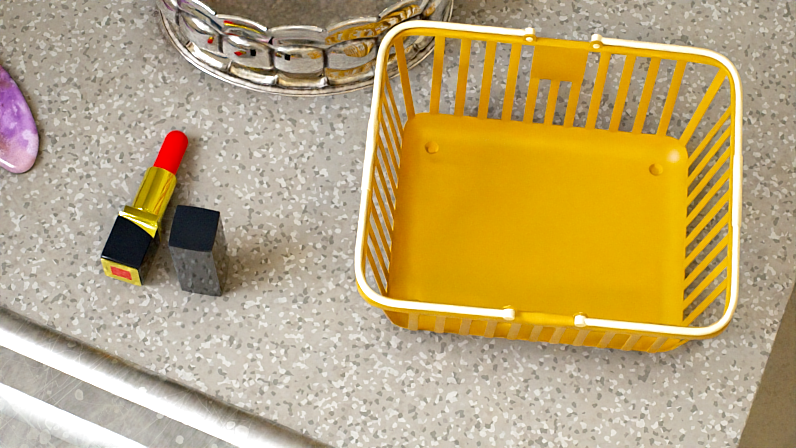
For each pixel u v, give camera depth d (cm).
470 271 84.4
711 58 80.5
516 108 88.1
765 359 83.5
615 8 90.4
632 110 88.2
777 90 88.9
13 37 88.9
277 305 83.9
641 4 90.5
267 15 88.2
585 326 75.7
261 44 84.1
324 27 88.0
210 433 81.2
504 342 83.5
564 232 85.3
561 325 75.8
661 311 83.9
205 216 78.9
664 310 83.8
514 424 82.0
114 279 84.1
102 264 82.7
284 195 86.0
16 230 84.9
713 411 82.4
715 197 86.5
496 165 86.5
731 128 79.3
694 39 89.8
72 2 89.7
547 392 82.6
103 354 82.4
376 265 84.8
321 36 83.6
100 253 84.6
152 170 84.6
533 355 83.3
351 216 85.7
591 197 86.0
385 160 80.8
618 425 82.1
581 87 88.6
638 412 82.3
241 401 82.0
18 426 81.7
